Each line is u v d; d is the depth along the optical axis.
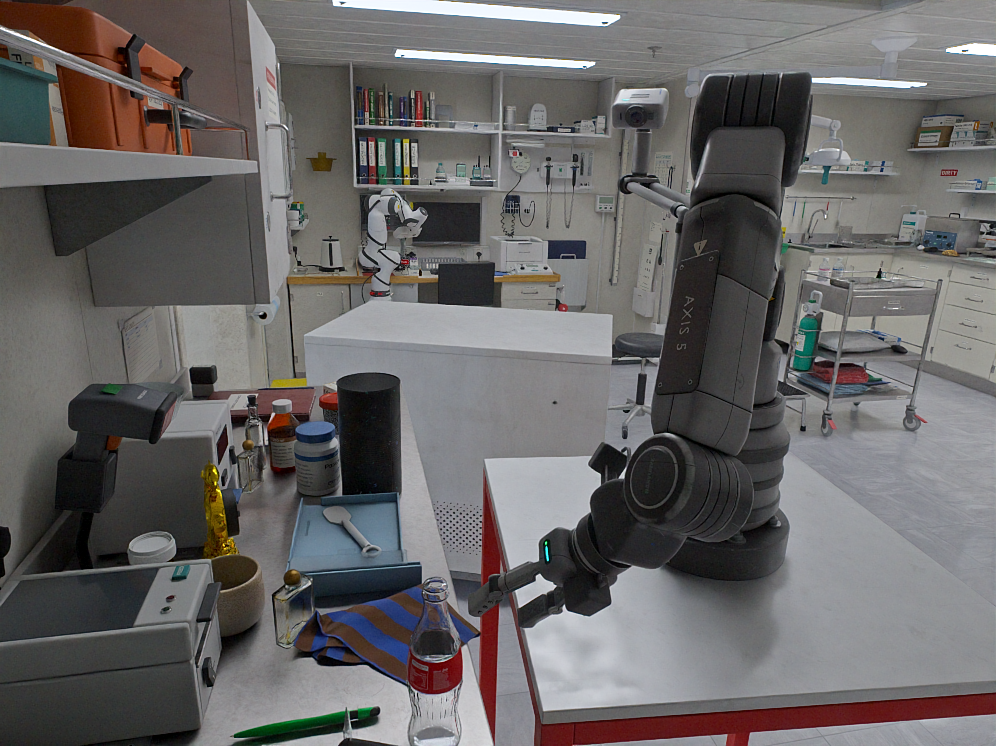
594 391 1.987
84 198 0.929
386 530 0.962
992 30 3.020
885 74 3.296
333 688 0.694
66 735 0.606
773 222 0.433
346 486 1.066
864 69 3.336
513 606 0.827
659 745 1.751
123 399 0.731
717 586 0.826
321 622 0.777
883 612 0.785
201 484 0.908
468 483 2.152
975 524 2.931
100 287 1.071
